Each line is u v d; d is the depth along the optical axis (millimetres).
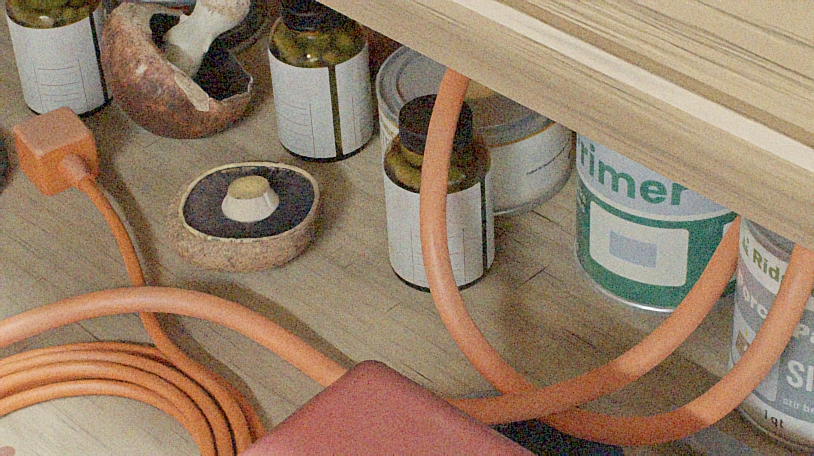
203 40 1142
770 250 865
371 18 260
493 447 715
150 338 1015
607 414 952
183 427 960
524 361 986
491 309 1020
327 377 967
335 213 1094
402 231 1010
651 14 213
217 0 1133
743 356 851
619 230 985
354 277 1047
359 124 1123
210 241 1030
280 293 1040
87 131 1112
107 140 1165
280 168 1088
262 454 718
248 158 1142
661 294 999
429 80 1095
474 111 1067
